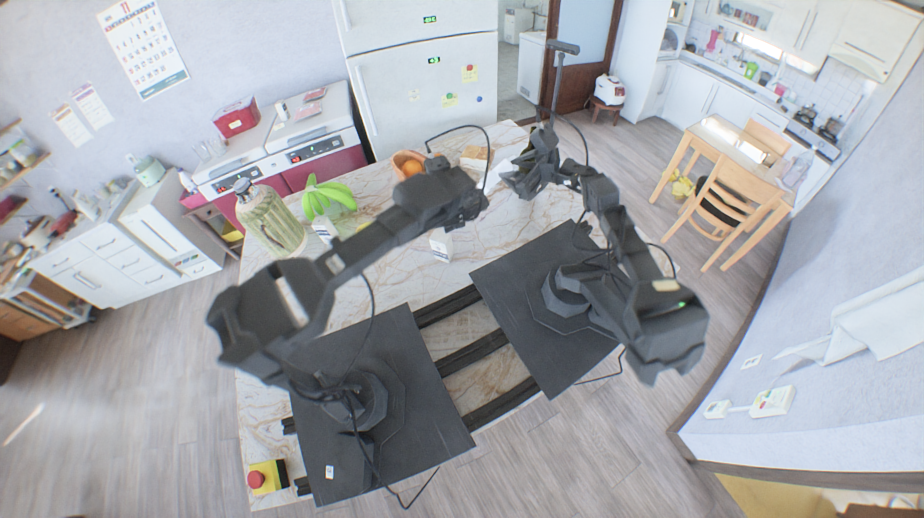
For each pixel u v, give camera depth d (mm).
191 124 1092
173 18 720
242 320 161
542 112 2856
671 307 248
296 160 1061
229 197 956
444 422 396
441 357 538
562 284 492
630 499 563
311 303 196
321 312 197
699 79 2315
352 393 369
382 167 1072
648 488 582
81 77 469
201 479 421
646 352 208
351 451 301
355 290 661
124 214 760
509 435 856
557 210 885
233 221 1032
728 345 1003
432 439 368
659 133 2719
